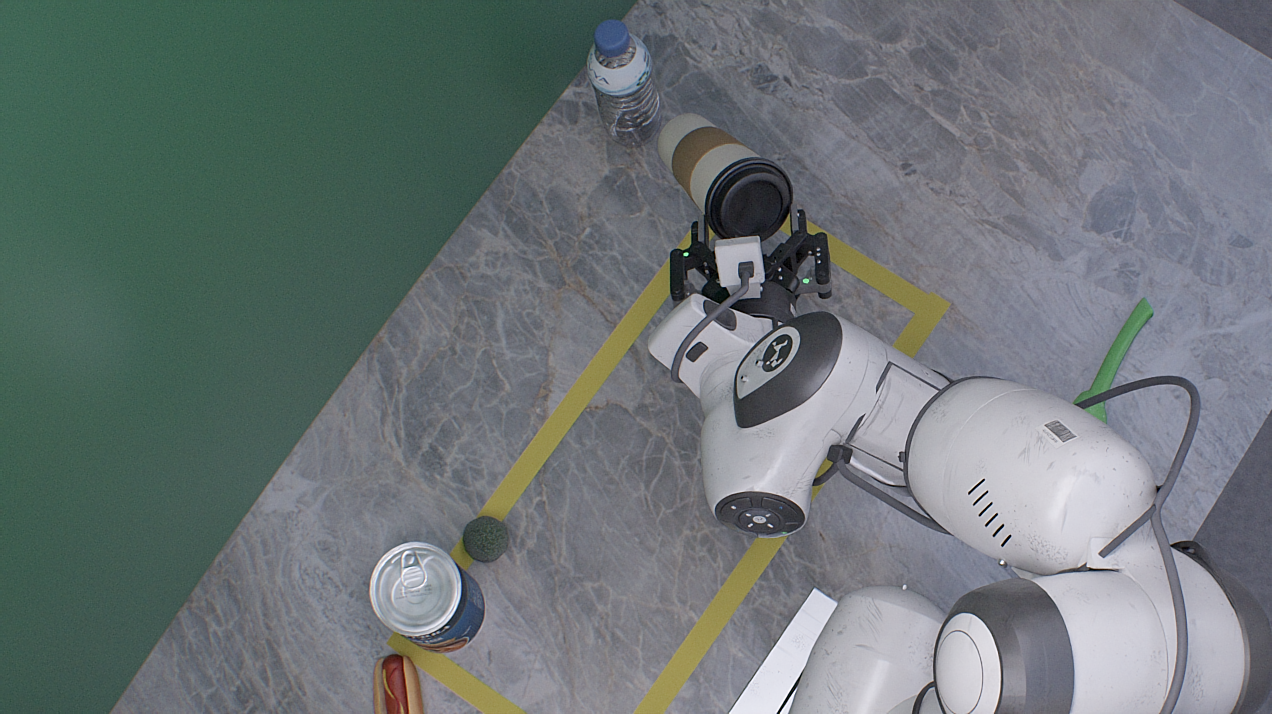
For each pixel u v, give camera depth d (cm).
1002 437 106.2
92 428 131.9
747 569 168.1
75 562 140.3
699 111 181.6
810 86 182.8
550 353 173.6
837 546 169.0
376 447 170.3
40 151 106.7
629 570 167.7
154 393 138.5
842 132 181.4
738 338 138.6
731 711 163.0
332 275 157.3
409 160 158.6
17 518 127.8
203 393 146.5
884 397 131.0
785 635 165.2
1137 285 177.7
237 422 155.5
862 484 128.1
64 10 101.0
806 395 128.6
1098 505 102.1
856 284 176.7
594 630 165.9
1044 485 102.4
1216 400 174.5
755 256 140.0
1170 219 179.9
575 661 165.0
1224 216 180.2
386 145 152.7
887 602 128.3
